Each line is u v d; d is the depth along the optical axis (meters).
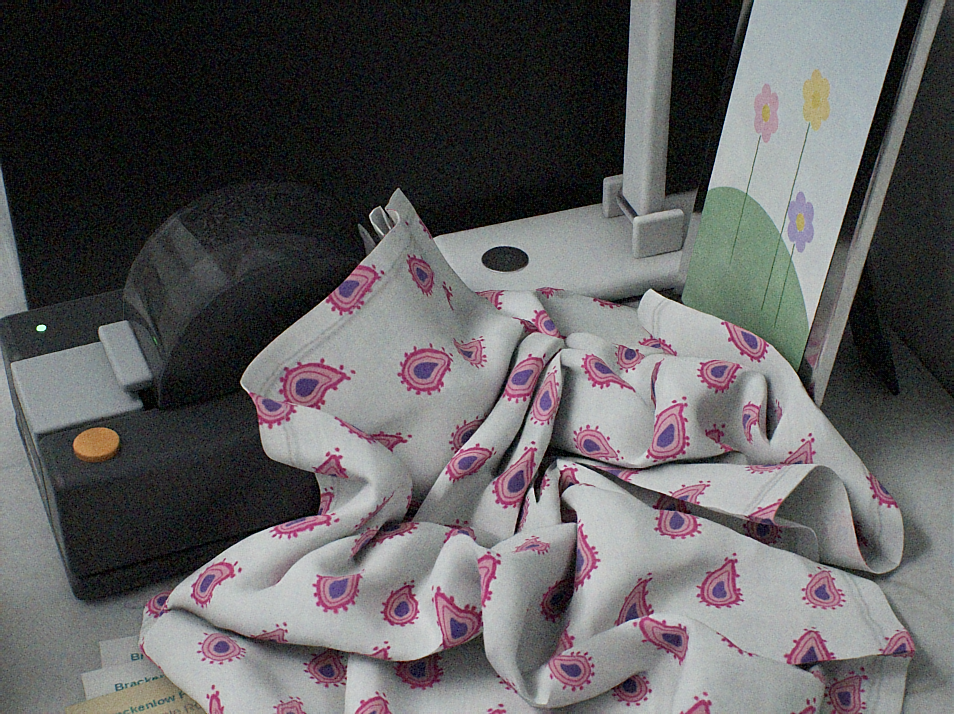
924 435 0.786
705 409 0.746
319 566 0.660
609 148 0.906
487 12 0.840
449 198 0.892
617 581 0.673
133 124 0.814
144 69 0.800
